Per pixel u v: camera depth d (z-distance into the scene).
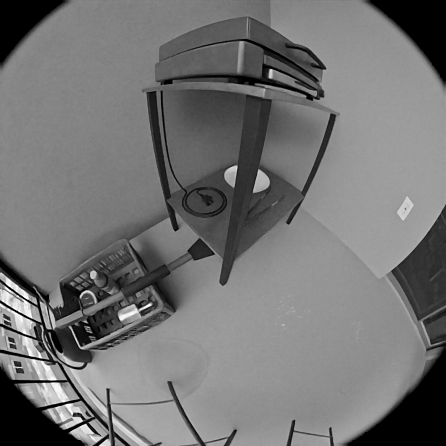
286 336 0.435
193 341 0.431
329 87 0.379
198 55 0.150
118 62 0.205
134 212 0.626
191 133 0.579
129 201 0.576
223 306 0.530
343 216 0.670
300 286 0.576
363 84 0.217
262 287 0.582
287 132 0.715
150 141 0.486
